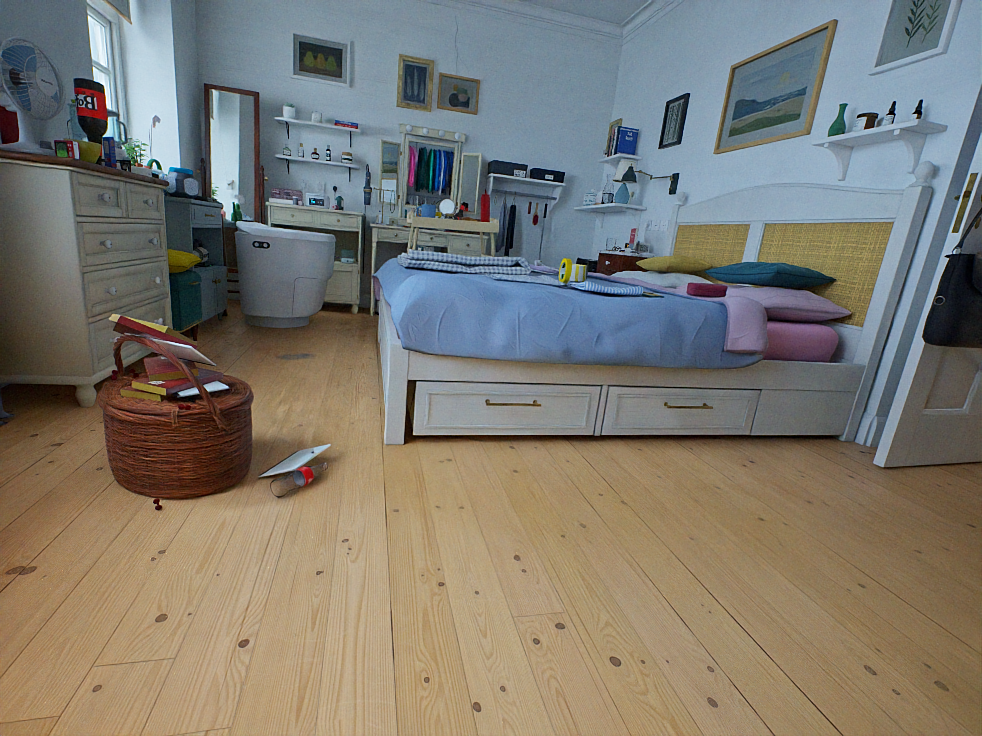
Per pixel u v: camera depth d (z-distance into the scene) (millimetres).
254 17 3740
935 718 827
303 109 3981
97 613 865
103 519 1122
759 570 1183
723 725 775
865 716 817
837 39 2360
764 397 2005
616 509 1398
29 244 1537
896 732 794
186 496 1229
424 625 913
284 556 1061
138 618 863
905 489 1736
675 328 1770
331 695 758
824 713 815
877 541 1370
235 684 760
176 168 2697
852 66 2281
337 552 1091
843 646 967
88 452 1413
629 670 860
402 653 847
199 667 782
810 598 1100
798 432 2101
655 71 3890
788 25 2645
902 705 846
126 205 1881
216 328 3095
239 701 734
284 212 3773
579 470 1622
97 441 1483
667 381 1866
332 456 1542
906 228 1944
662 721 771
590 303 1734
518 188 4559
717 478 1669
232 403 1246
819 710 819
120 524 1111
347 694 763
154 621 860
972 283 1615
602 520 1333
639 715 778
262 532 1134
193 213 2693
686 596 1065
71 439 1479
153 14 3207
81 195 1599
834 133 2221
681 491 1548
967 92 1834
